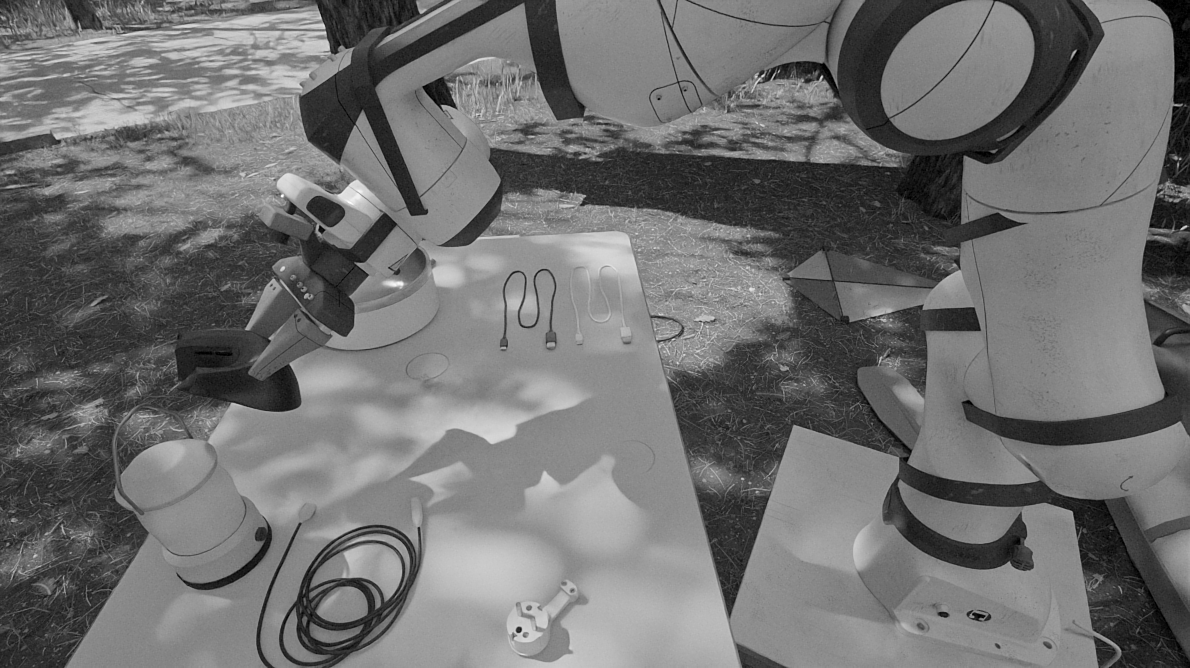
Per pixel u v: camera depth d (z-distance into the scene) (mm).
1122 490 416
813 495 807
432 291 908
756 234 2636
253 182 3309
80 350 2055
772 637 653
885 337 1992
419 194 479
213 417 1761
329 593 553
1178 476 1161
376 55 413
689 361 1909
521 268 1044
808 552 737
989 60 274
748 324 2075
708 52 352
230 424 742
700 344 1984
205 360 534
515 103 4521
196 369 515
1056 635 638
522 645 488
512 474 664
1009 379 445
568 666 494
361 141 446
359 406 762
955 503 566
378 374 814
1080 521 1390
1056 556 723
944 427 569
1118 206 358
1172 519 1121
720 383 1825
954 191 2655
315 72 443
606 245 1106
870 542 699
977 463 550
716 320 2101
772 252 2497
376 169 463
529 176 3246
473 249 1108
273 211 508
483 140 582
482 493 643
